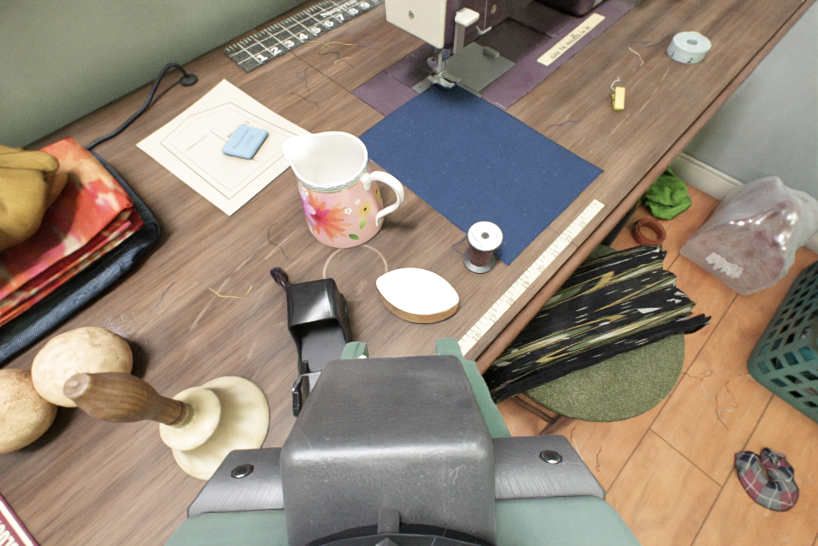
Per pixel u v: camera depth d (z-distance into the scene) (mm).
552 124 485
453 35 397
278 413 328
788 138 1104
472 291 377
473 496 54
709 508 913
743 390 1038
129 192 408
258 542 63
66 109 525
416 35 417
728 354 1086
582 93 512
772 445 972
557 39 571
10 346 351
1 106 477
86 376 188
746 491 925
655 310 630
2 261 355
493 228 354
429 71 546
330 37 595
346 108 514
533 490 73
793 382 993
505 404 1042
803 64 985
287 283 368
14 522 295
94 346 306
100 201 369
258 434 313
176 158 478
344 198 347
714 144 1253
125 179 466
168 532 290
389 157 466
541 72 536
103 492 304
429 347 351
